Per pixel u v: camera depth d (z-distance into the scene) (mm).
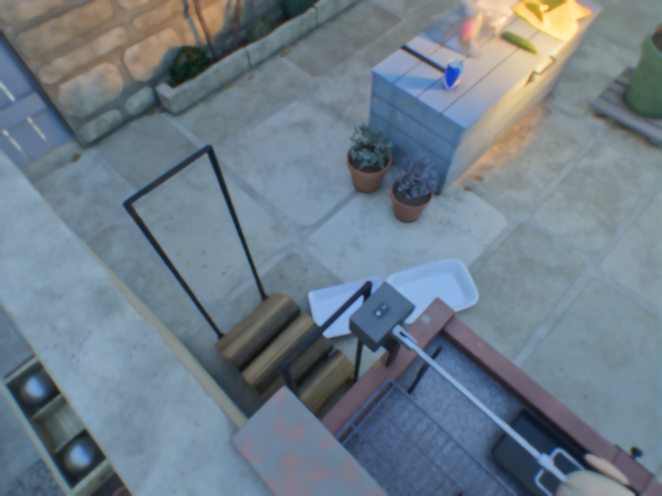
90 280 656
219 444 543
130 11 2163
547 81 2357
